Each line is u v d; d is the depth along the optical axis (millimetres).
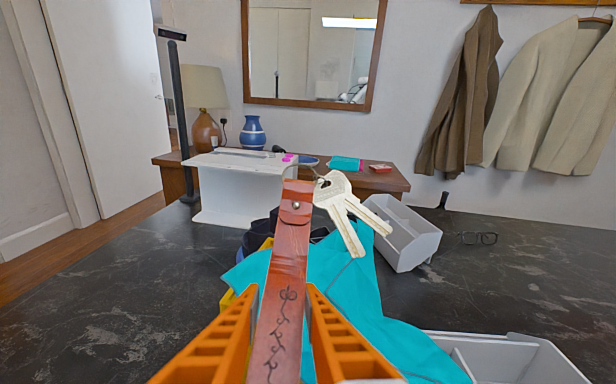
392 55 1211
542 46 1050
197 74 1105
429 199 1443
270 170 662
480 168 1337
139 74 2292
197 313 449
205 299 480
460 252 686
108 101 2015
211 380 65
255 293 119
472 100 1111
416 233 659
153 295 482
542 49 1054
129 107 2222
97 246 1763
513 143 1176
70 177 1828
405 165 1394
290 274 132
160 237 667
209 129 1235
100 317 430
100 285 497
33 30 1520
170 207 836
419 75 1224
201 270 556
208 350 73
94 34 1845
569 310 510
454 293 536
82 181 1920
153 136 2553
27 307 440
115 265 554
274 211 590
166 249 620
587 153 1170
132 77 2219
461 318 474
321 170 1137
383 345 299
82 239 1830
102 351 376
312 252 407
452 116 1181
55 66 1656
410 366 284
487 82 1151
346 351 77
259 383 94
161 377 59
